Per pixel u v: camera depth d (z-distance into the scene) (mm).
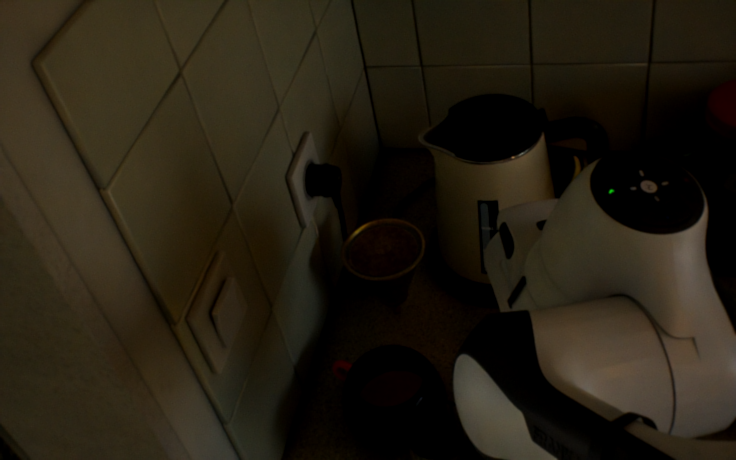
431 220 1157
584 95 1134
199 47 700
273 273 878
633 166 514
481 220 953
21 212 501
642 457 368
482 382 483
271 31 848
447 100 1190
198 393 739
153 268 641
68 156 547
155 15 630
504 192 925
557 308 515
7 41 487
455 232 990
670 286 489
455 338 1005
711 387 486
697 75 1075
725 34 1026
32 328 586
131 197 607
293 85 913
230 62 759
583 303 519
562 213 536
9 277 545
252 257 828
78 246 561
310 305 996
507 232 659
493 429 478
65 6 538
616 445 382
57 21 531
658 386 480
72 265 553
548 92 1143
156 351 666
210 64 720
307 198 940
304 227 948
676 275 489
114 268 604
